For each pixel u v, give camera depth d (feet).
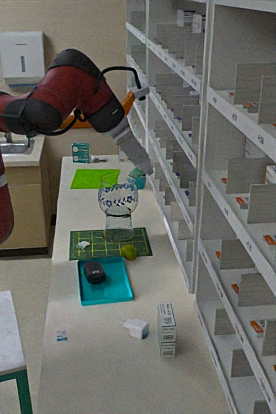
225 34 2.690
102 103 3.256
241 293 2.537
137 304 4.746
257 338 2.347
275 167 2.595
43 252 11.365
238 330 2.419
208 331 3.168
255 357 2.190
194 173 4.044
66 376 3.872
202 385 3.782
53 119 2.965
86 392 3.719
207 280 3.406
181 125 4.021
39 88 2.997
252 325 2.388
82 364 3.994
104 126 3.354
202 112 3.012
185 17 4.600
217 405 3.602
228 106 2.402
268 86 2.069
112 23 10.779
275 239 2.146
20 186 10.315
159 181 5.272
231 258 2.886
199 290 3.436
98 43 10.930
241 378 2.788
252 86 2.445
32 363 8.113
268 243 2.113
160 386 3.774
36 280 10.401
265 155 2.662
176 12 5.251
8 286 10.195
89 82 3.157
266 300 2.576
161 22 5.278
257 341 2.328
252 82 2.436
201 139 3.088
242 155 3.019
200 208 3.178
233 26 2.676
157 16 5.247
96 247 5.763
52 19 10.606
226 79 2.800
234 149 2.996
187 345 4.203
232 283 2.781
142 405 3.603
